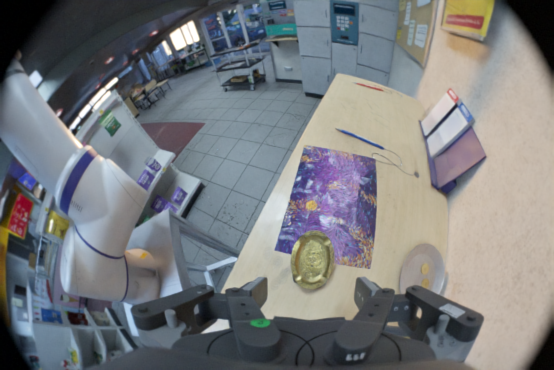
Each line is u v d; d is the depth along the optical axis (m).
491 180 0.105
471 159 0.164
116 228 0.207
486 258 0.089
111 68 2.162
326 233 0.293
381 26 0.676
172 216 0.464
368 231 0.281
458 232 0.197
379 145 0.357
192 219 1.438
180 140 2.060
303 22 1.004
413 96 0.563
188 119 2.318
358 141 0.381
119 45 1.080
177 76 4.808
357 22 0.769
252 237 0.309
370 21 0.685
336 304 0.234
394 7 0.383
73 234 0.124
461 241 0.178
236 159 1.680
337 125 0.414
